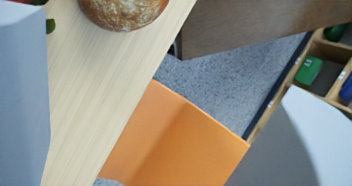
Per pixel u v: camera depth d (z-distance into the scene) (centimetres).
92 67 28.7
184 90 132.1
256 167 5.4
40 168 9.2
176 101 76.2
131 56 30.7
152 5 23.4
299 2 83.7
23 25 5.6
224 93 149.5
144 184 74.7
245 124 174.3
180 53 67.9
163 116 76.4
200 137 68.9
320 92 175.8
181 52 67.3
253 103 169.1
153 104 72.9
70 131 30.5
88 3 22.3
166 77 122.6
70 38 26.2
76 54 27.2
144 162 77.4
